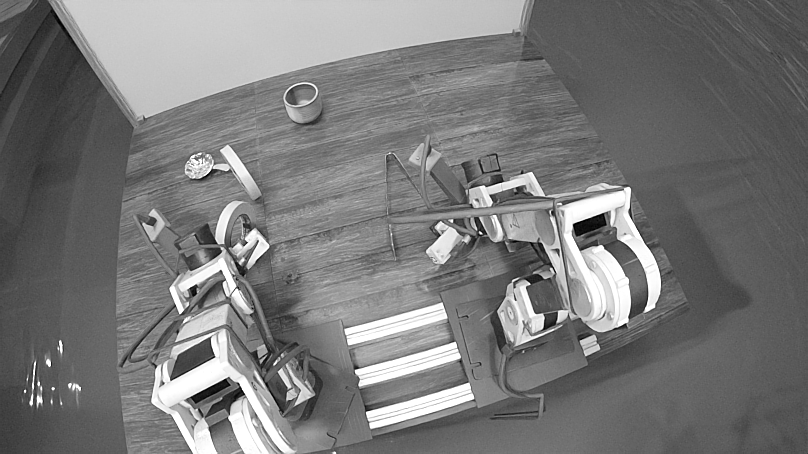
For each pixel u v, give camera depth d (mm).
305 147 862
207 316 371
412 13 930
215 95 956
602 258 311
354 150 856
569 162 842
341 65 991
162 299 695
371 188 810
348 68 985
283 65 959
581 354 613
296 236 760
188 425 270
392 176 823
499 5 965
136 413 585
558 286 391
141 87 843
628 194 332
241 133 887
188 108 938
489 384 596
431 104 919
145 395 603
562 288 384
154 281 713
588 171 831
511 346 541
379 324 651
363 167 835
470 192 552
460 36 1037
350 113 908
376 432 594
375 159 844
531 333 496
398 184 814
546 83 962
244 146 868
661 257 731
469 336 625
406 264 733
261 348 477
